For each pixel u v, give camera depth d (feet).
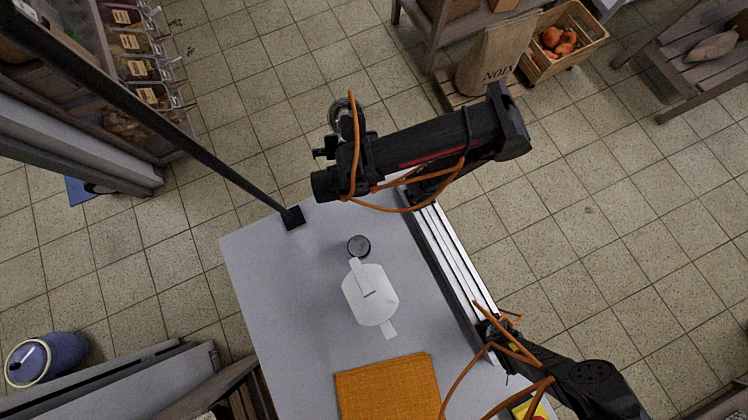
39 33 0.596
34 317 5.366
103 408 2.998
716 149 6.020
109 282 5.506
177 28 6.977
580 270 5.449
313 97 6.454
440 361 2.387
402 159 1.370
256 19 7.014
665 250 5.520
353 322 2.471
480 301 2.375
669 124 6.176
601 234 5.612
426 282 2.545
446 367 2.375
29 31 0.580
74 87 3.880
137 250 5.651
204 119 6.351
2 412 2.700
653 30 5.579
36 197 5.951
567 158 6.013
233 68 6.672
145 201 5.899
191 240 5.687
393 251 2.616
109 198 5.925
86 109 4.135
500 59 5.000
